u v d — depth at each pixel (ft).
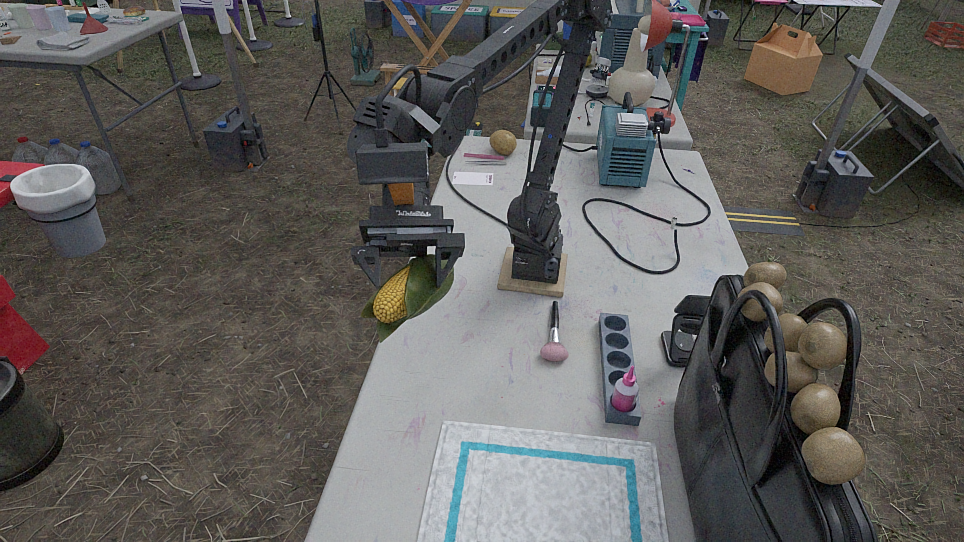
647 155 4.702
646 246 4.244
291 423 5.820
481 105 12.840
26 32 8.372
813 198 9.361
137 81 13.653
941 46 17.271
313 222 8.841
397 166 1.733
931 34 18.058
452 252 2.070
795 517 1.716
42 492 5.165
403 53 15.805
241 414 5.899
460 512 2.528
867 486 5.370
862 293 7.690
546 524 2.492
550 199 3.439
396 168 1.735
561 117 3.314
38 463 5.269
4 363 5.140
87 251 5.132
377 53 15.761
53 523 4.937
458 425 2.904
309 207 9.194
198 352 6.576
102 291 7.427
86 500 5.111
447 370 3.220
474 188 4.898
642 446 2.824
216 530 4.914
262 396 6.092
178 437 5.661
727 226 4.487
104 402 5.989
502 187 4.921
